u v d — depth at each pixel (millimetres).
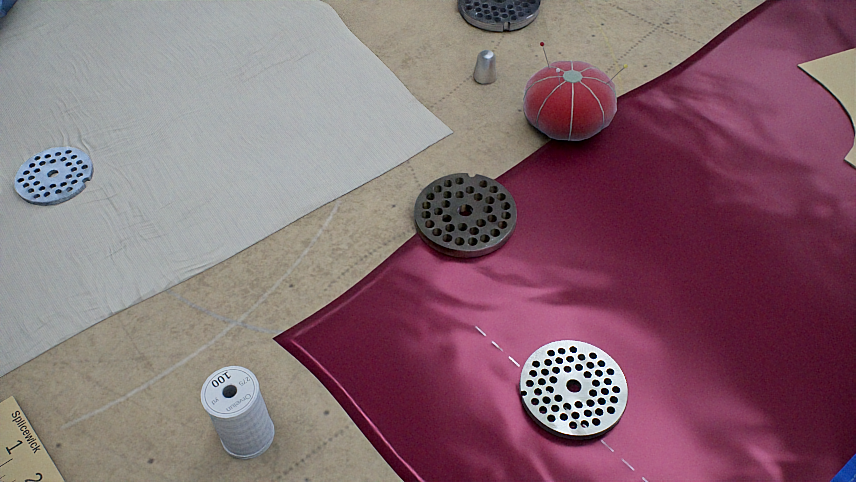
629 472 450
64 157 599
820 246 545
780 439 460
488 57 634
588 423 461
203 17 706
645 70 657
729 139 607
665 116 623
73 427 471
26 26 702
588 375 484
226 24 696
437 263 539
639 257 541
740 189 577
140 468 455
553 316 513
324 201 573
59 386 487
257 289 529
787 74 651
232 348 502
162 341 506
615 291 524
